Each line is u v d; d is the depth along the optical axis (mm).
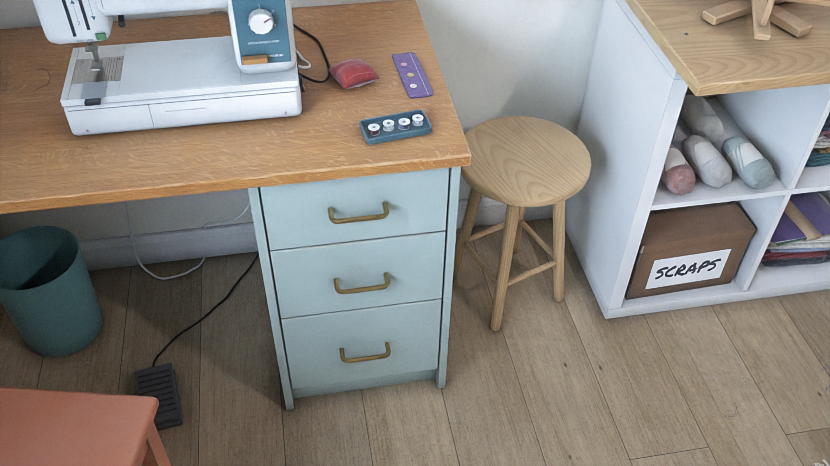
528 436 1818
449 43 1886
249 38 1328
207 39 1468
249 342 1997
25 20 1664
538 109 2072
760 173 1808
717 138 1950
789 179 1838
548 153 1827
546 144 1851
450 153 1374
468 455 1781
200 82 1367
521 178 1762
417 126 1421
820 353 2001
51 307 1830
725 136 1992
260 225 1439
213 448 1783
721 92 1454
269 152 1368
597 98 1952
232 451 1778
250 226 2163
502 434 1820
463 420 1845
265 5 1292
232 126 1419
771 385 1929
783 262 2163
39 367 1932
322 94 1495
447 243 1560
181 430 1814
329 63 1571
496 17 1860
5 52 1580
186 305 2080
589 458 1780
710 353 1996
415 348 1778
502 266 1906
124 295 2101
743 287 2088
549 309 2090
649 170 1720
